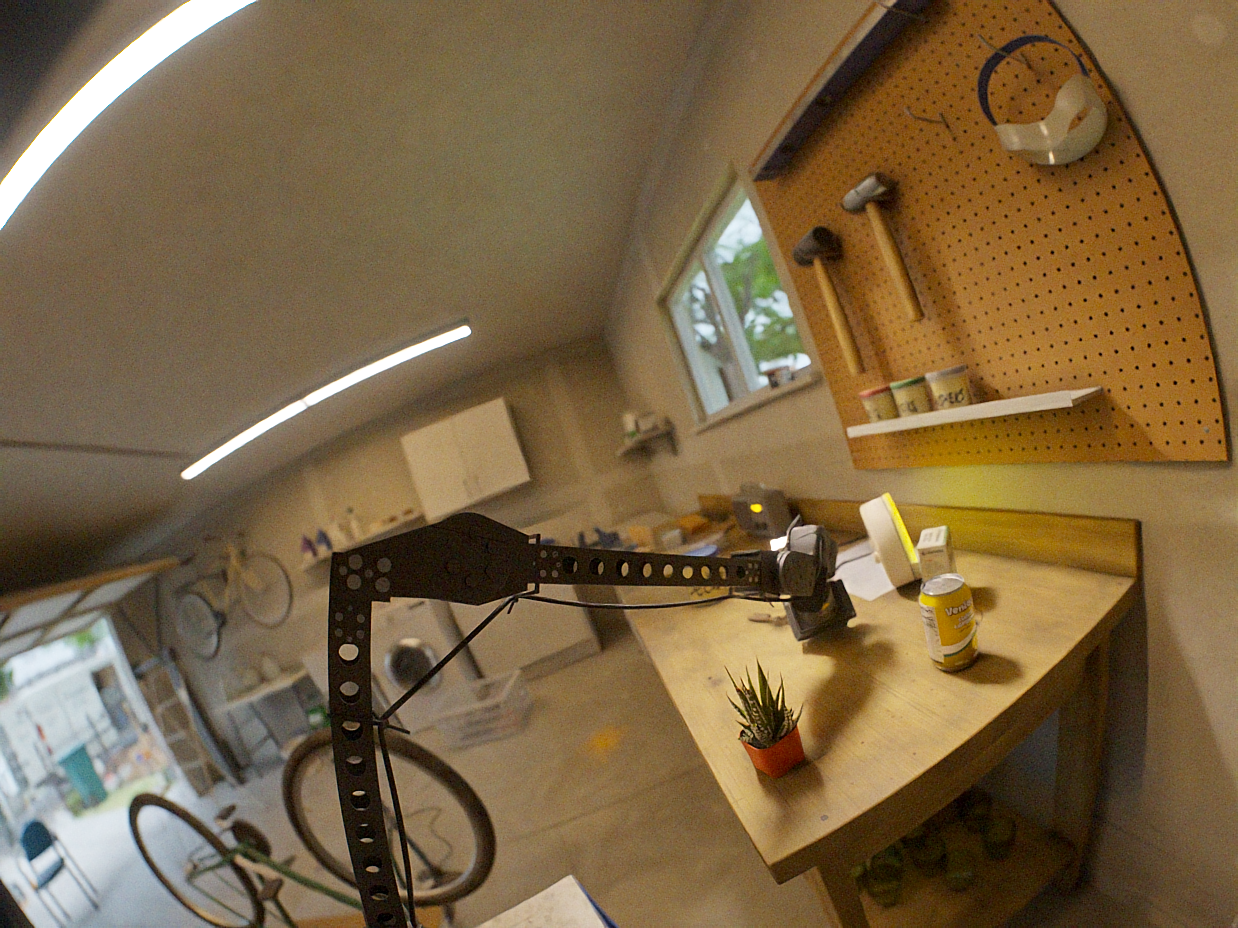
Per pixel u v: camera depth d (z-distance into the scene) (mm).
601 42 813
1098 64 263
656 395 2870
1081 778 662
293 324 1395
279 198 741
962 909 686
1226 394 340
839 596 735
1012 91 376
